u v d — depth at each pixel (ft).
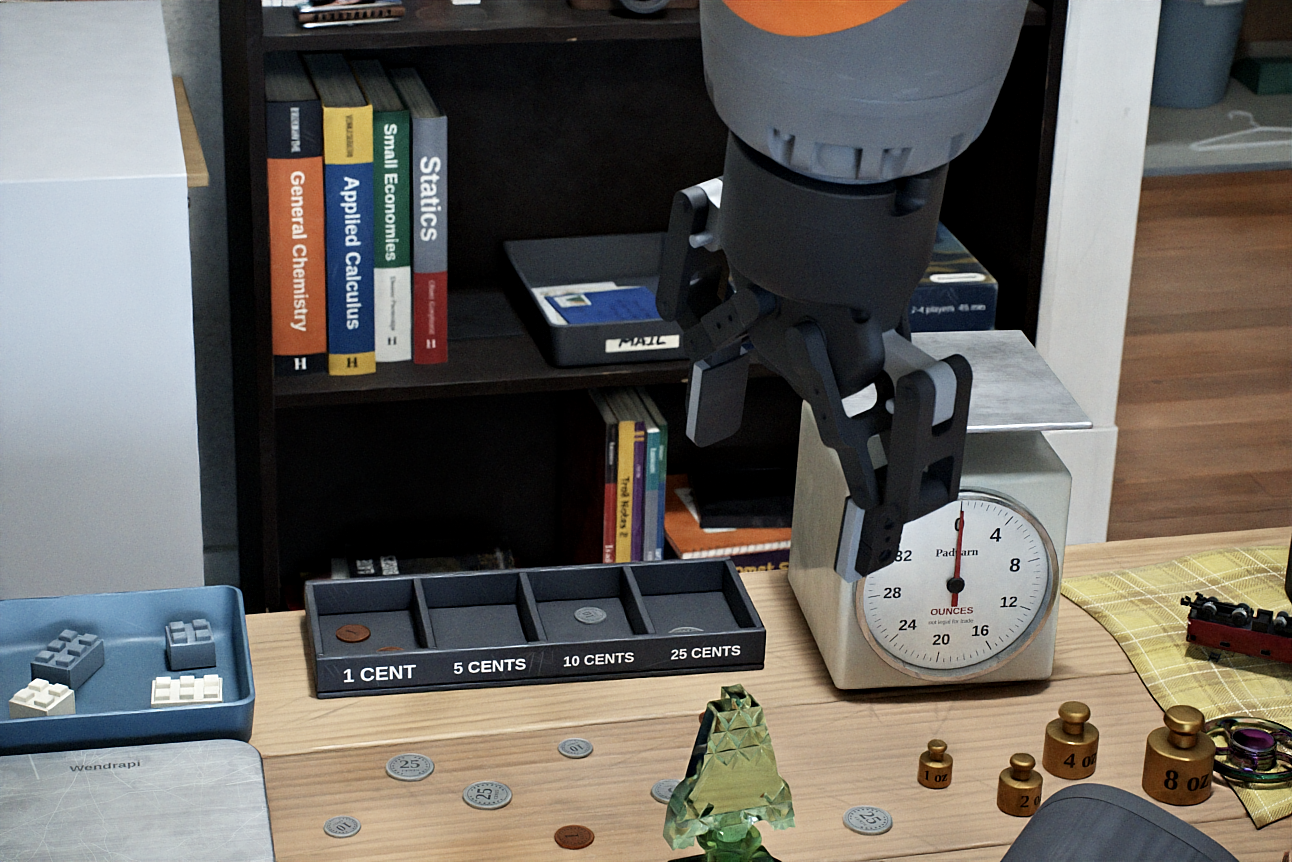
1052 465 4.338
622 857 3.947
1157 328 12.930
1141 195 14.900
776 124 2.646
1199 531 10.765
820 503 4.471
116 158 5.798
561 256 9.060
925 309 8.633
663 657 4.454
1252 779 4.164
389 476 9.331
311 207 8.032
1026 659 4.440
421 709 4.342
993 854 3.986
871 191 2.728
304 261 8.093
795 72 2.587
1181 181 15.167
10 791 3.954
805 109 2.612
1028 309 8.583
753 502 9.079
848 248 2.760
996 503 4.278
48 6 7.008
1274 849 4.024
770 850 3.978
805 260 2.775
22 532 5.961
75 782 3.984
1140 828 3.393
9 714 4.265
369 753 4.206
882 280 2.802
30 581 6.014
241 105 7.906
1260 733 4.265
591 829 4.017
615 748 4.245
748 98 2.651
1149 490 11.130
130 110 6.141
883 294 2.816
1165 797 4.135
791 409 9.621
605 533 8.721
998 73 2.655
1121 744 4.308
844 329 2.864
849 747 4.272
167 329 5.842
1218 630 4.530
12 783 3.976
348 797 4.081
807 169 2.677
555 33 7.855
